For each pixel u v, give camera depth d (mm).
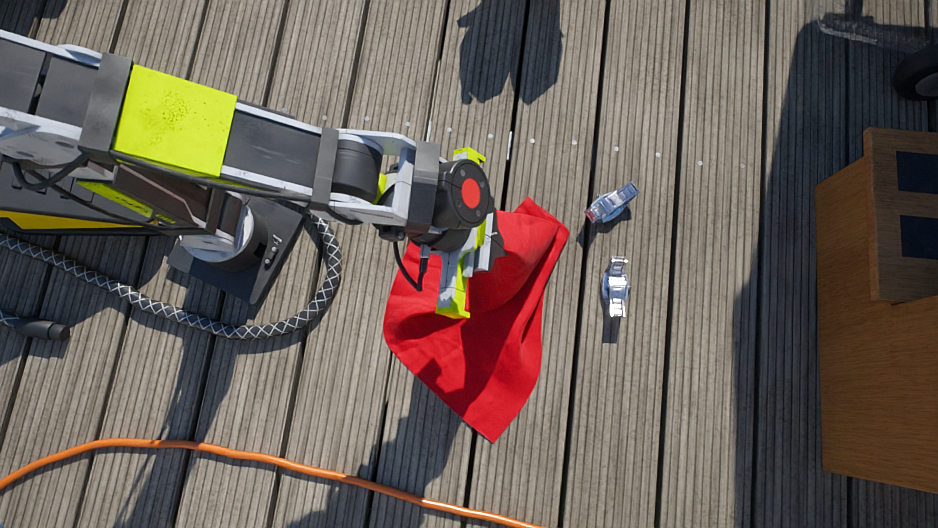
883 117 920
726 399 828
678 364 838
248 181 485
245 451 810
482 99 921
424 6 954
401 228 577
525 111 917
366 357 837
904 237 706
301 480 802
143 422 816
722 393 830
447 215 531
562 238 865
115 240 871
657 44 943
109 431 814
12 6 950
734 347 843
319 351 838
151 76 461
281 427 817
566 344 842
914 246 704
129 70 451
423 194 518
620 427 819
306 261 866
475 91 924
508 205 885
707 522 794
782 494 802
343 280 860
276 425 817
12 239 851
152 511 792
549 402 826
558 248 860
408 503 797
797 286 862
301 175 508
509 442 814
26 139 444
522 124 913
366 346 840
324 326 846
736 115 918
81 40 938
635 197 889
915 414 650
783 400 828
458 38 943
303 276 861
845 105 937
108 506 793
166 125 461
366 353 838
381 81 926
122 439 804
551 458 810
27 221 846
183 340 840
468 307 844
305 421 818
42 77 468
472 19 950
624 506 798
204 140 473
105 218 793
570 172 897
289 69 930
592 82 928
